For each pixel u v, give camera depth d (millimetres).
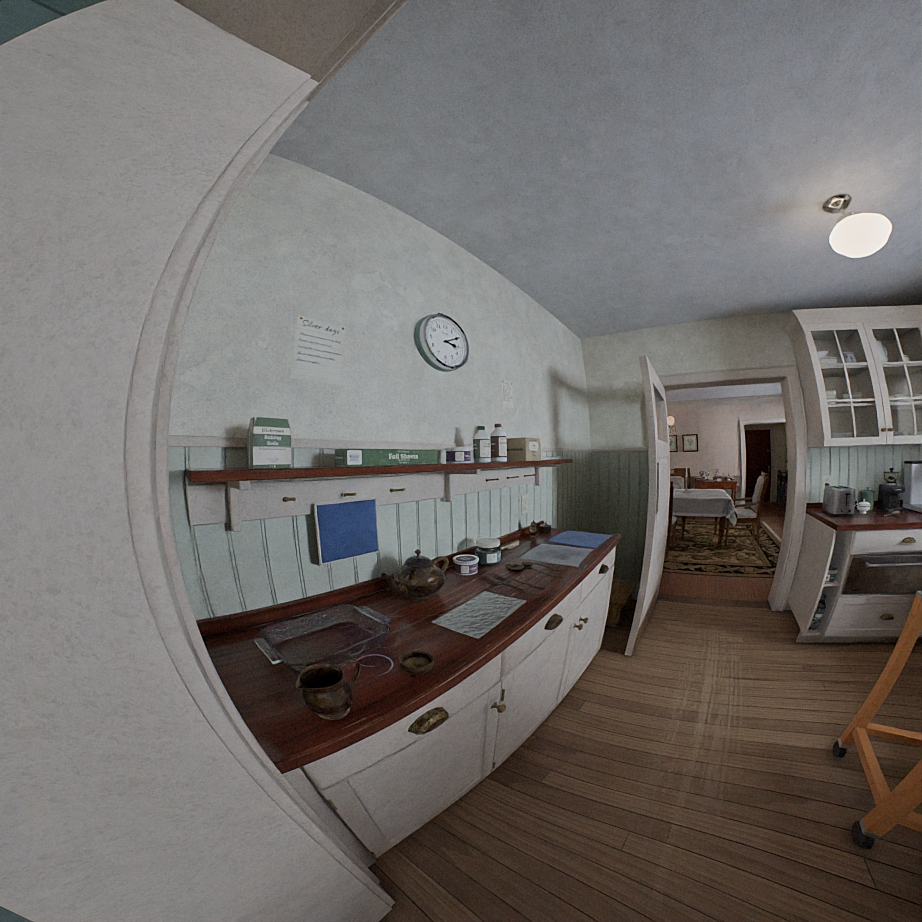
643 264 1254
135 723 74
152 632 111
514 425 1503
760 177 420
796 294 1065
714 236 870
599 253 1224
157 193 95
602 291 1612
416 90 362
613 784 479
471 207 961
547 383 1833
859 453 1024
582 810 387
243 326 610
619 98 317
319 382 772
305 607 683
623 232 1023
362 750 309
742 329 1586
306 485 720
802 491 1331
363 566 849
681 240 977
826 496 1107
